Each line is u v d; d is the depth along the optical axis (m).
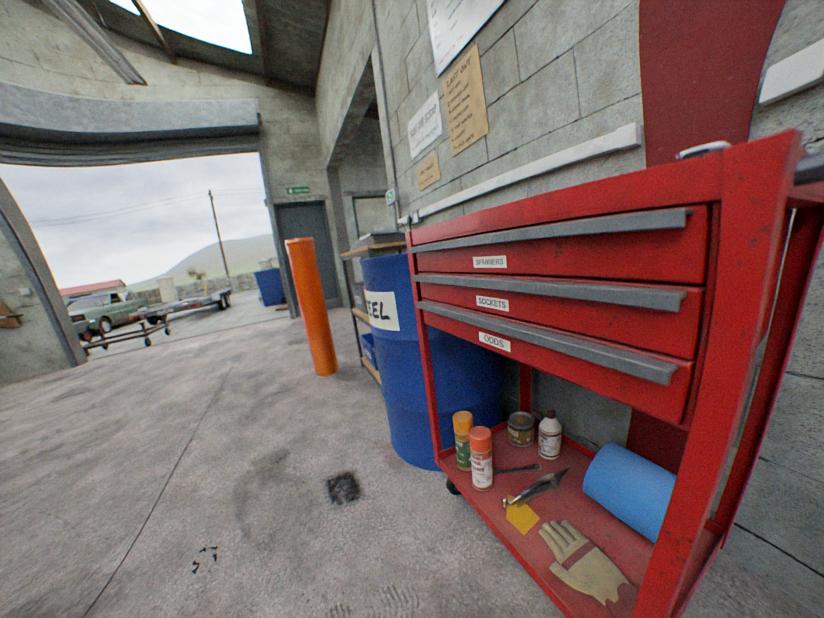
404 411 1.057
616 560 0.530
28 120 2.685
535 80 0.810
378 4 1.611
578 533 0.598
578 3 0.613
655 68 0.515
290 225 4.806
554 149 0.831
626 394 0.295
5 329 3.111
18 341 3.180
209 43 3.228
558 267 0.348
